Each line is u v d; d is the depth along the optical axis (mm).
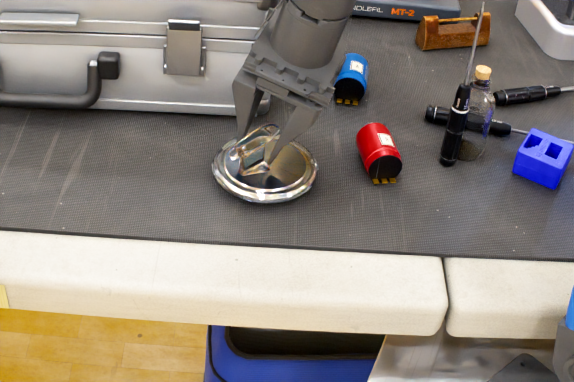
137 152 861
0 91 862
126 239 772
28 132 872
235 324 760
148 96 896
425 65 1029
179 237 773
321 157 877
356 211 820
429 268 775
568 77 1043
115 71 854
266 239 781
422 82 1000
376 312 746
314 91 752
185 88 890
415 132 923
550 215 838
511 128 926
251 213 806
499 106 977
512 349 834
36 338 1605
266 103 903
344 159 878
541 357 828
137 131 886
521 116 966
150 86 888
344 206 824
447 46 1059
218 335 1341
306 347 1536
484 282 766
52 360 1569
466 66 1037
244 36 850
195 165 852
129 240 772
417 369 808
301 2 716
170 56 849
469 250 791
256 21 841
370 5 1086
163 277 741
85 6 826
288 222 801
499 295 755
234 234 782
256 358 1289
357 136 874
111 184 821
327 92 756
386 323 756
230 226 790
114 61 847
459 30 1057
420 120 941
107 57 847
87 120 894
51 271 735
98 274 737
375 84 988
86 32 847
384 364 811
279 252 776
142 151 862
